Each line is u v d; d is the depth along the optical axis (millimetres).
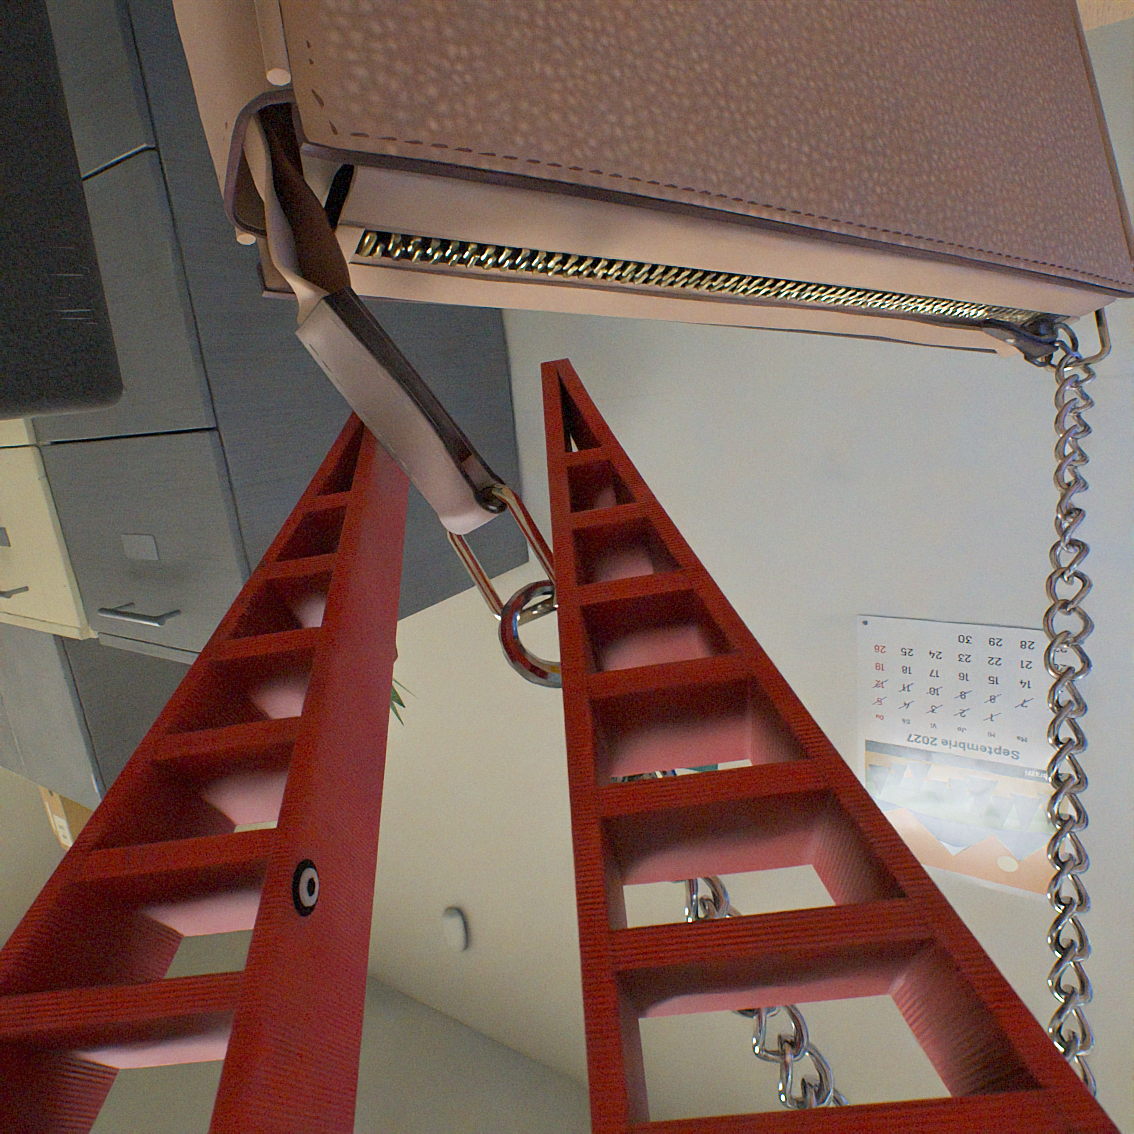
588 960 50
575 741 62
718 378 1189
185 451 944
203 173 881
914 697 1150
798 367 1117
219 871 62
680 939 50
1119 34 833
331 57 83
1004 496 1014
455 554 1291
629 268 118
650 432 1280
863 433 1092
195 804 75
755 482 1201
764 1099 1540
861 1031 1367
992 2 159
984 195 146
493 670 1643
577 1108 1802
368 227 96
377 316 1116
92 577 1184
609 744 71
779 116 118
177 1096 1950
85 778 1914
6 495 1282
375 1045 2038
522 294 119
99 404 730
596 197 100
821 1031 1416
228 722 79
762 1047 102
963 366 1000
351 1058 63
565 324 1315
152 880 62
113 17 799
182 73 854
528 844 1731
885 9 138
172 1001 53
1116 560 964
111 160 868
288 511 1003
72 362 700
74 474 1125
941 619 1101
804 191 119
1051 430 965
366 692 80
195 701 74
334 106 82
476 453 96
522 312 1357
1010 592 1041
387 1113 1841
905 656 1141
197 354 888
